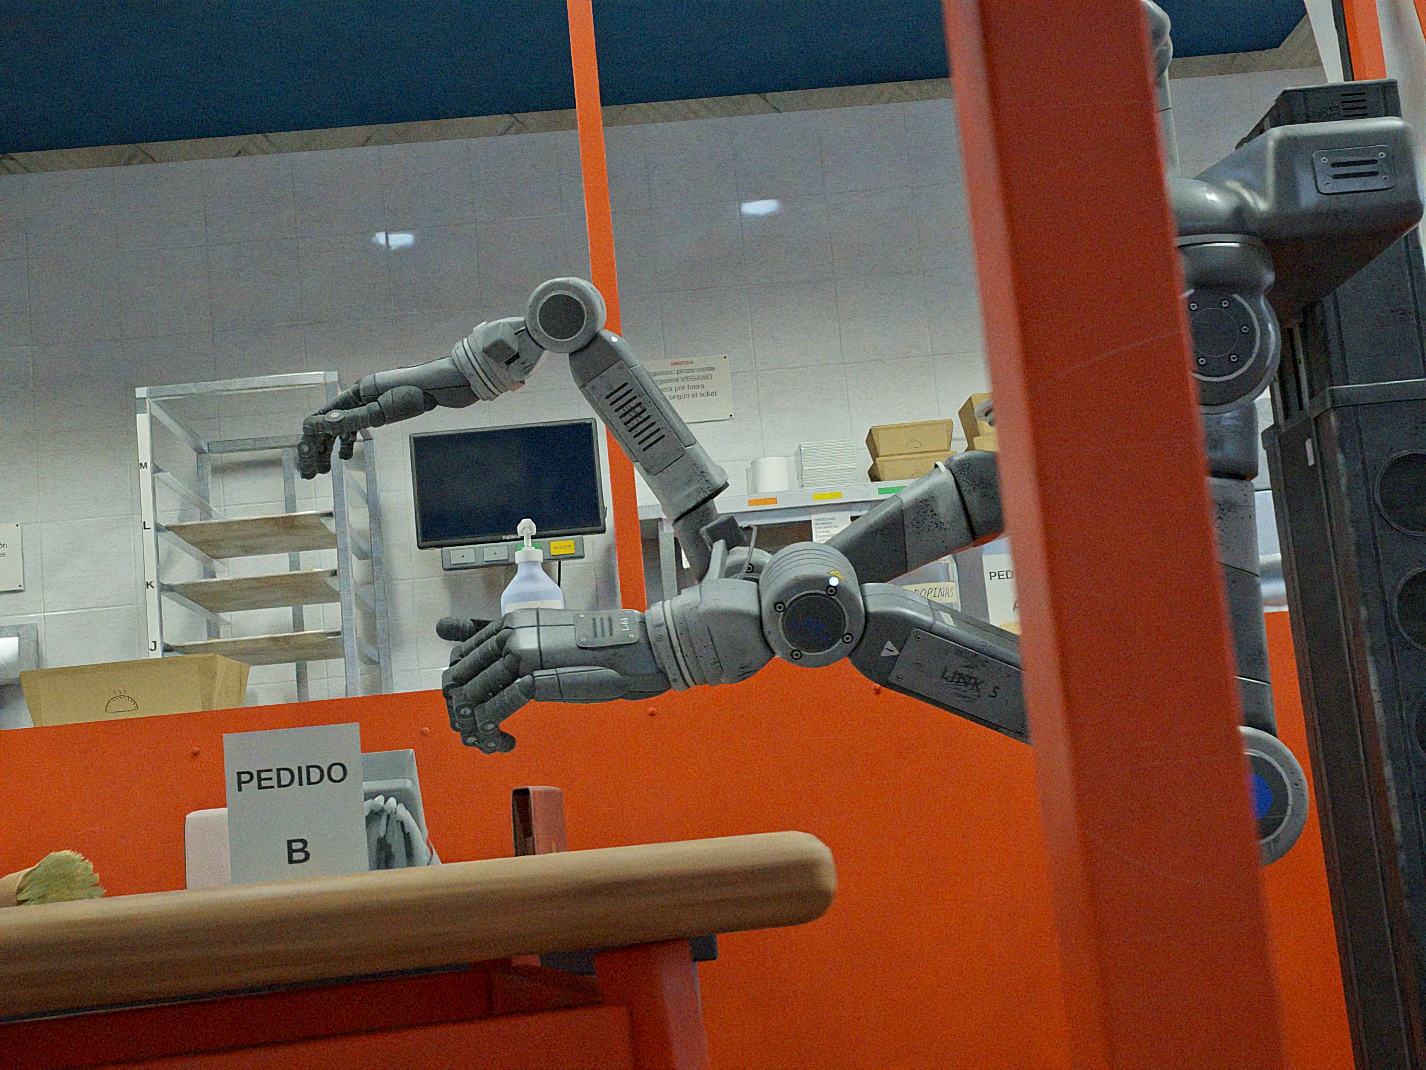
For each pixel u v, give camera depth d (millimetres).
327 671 4248
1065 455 331
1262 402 3842
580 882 479
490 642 1248
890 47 4281
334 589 3866
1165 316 336
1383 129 1297
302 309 4370
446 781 2255
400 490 4313
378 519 4241
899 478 4136
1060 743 329
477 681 1239
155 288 4370
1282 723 2288
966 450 4229
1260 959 319
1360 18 2426
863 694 2282
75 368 4338
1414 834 1415
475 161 4432
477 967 736
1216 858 322
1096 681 325
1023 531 343
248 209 4403
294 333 4361
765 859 492
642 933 484
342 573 3693
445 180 4424
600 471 4130
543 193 4424
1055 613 327
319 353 4356
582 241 4409
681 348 4377
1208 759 324
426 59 4108
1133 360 334
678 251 4411
